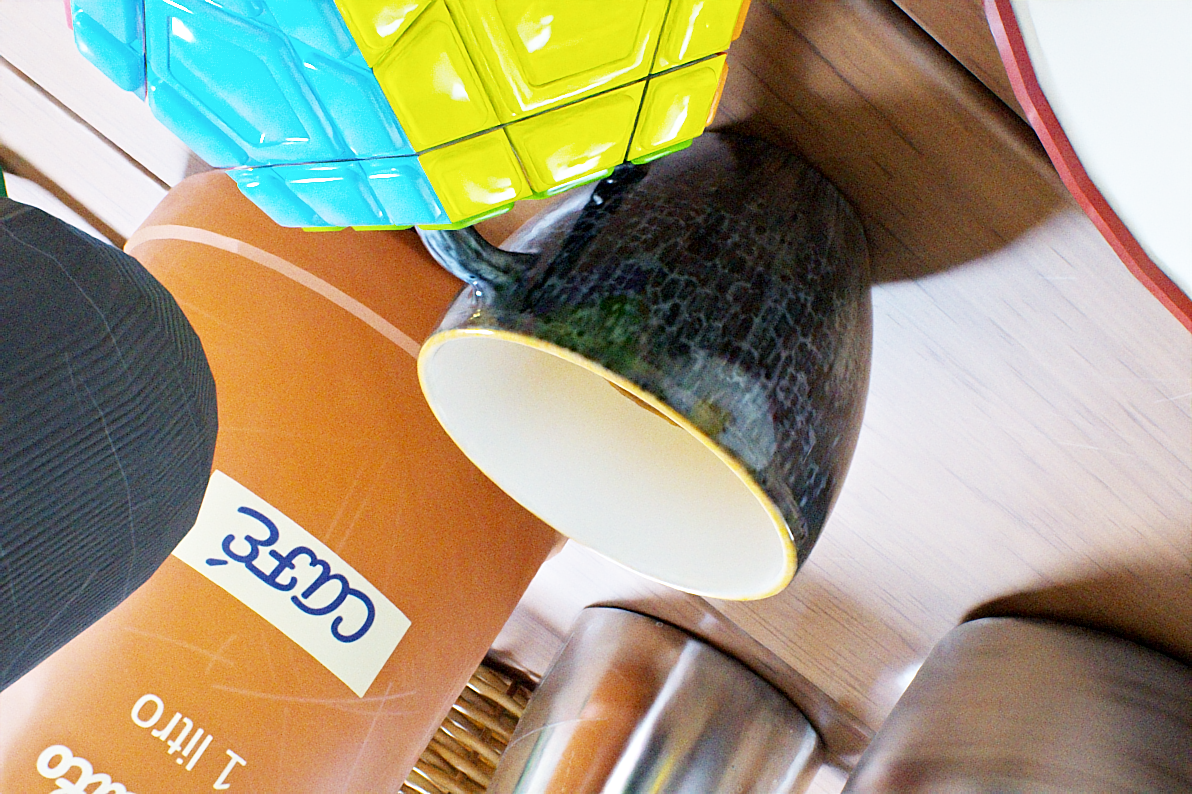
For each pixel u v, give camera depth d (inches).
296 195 6.67
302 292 12.34
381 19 5.45
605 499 10.31
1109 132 7.03
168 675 11.14
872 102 8.56
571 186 6.47
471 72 5.84
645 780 16.44
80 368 3.04
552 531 13.85
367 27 5.45
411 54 5.61
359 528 11.97
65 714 10.85
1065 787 11.03
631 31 6.06
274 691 11.51
